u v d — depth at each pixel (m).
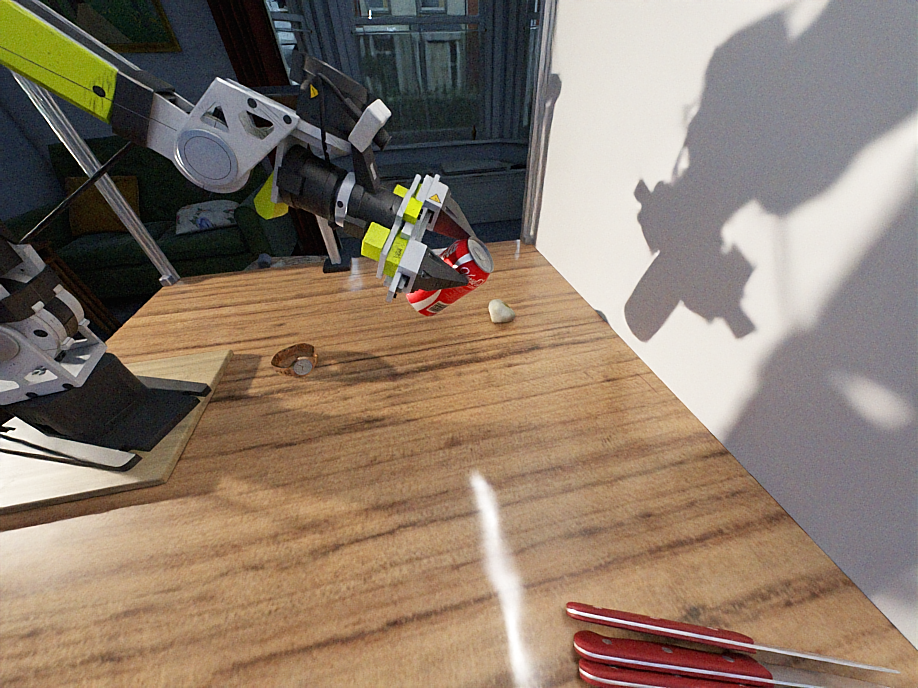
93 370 0.362
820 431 0.269
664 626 0.227
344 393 0.441
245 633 0.251
